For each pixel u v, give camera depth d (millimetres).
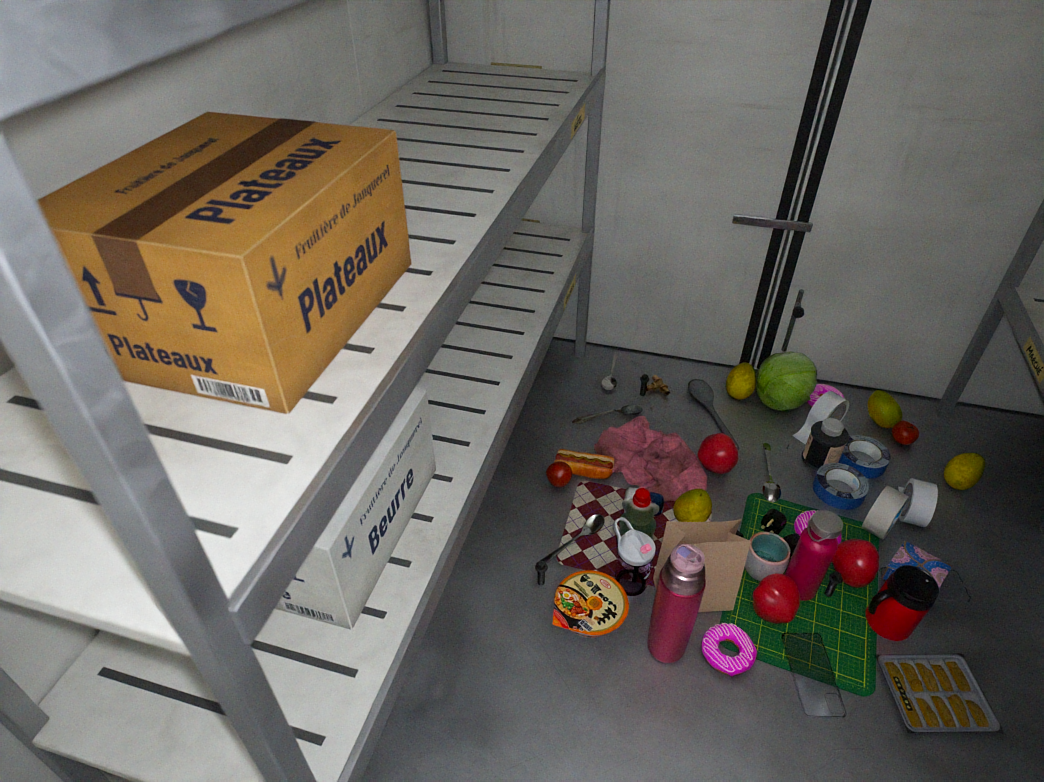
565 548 1572
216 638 497
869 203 1685
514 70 1643
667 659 1342
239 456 653
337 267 740
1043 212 1519
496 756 1227
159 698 883
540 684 1328
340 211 725
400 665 901
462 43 1719
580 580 1430
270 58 1105
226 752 831
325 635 949
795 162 1668
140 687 894
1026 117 1485
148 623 518
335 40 1274
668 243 1898
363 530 931
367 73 1407
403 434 1011
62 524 592
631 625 1424
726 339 2035
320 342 733
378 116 1396
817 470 1752
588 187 1779
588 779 1197
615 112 1720
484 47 1711
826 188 1691
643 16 1570
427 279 902
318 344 730
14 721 814
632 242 1926
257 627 539
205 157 753
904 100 1529
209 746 837
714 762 1217
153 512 411
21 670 852
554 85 1549
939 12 1415
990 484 1716
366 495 920
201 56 961
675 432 1860
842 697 1305
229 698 551
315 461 648
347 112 1359
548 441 1845
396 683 898
